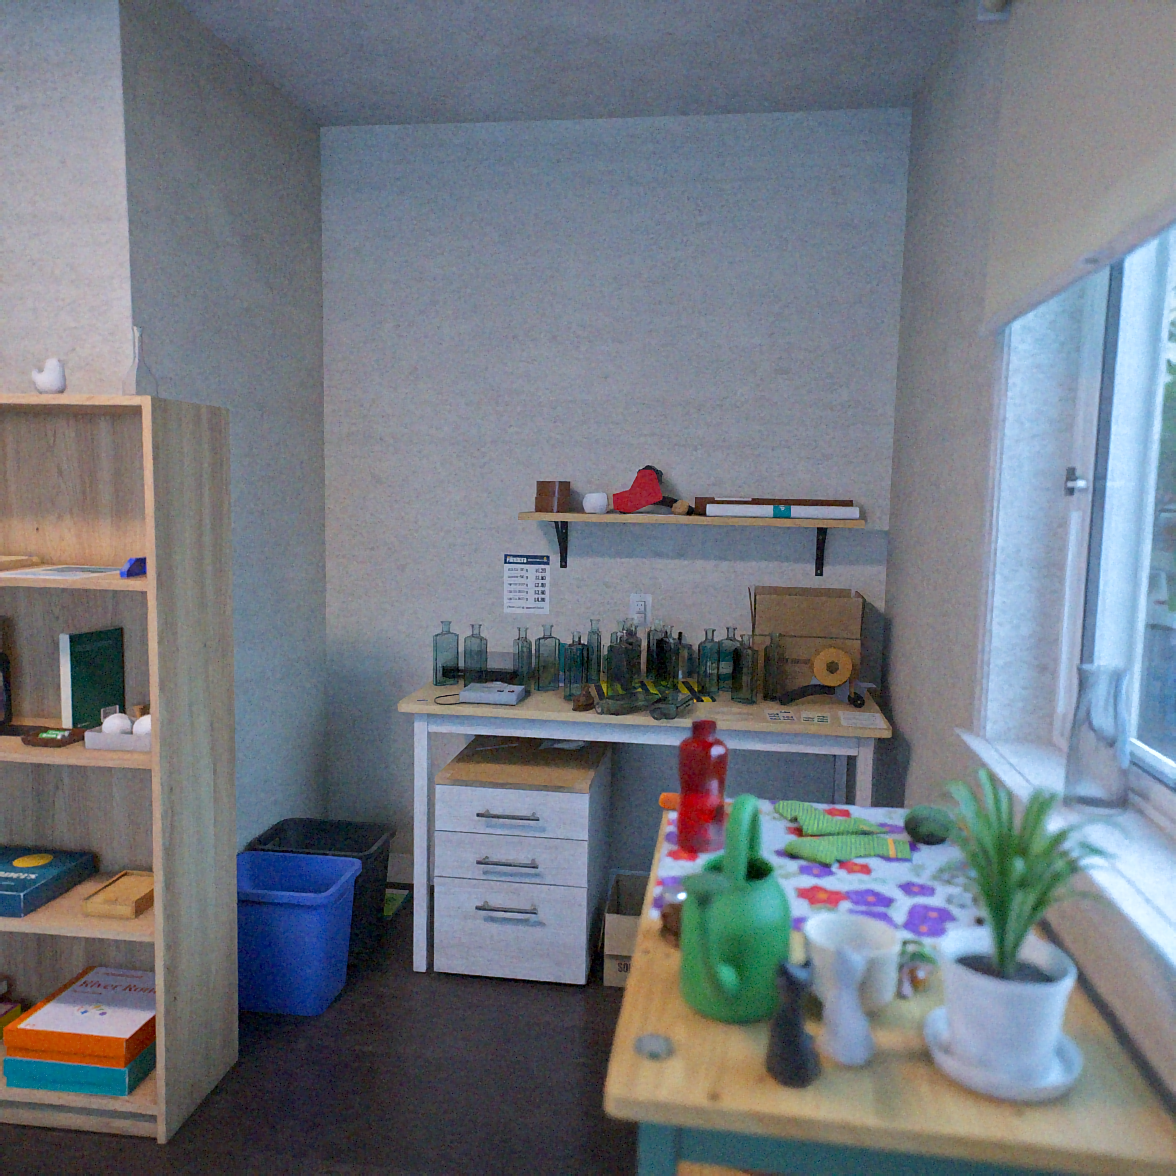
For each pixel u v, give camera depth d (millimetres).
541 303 3141
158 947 2025
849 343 3020
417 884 2747
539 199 3110
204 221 2521
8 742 2117
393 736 3356
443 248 3168
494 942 2725
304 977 2528
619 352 3121
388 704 3347
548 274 3129
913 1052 997
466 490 3235
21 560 2215
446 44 2570
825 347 3031
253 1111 2171
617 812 3270
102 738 2067
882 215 2971
